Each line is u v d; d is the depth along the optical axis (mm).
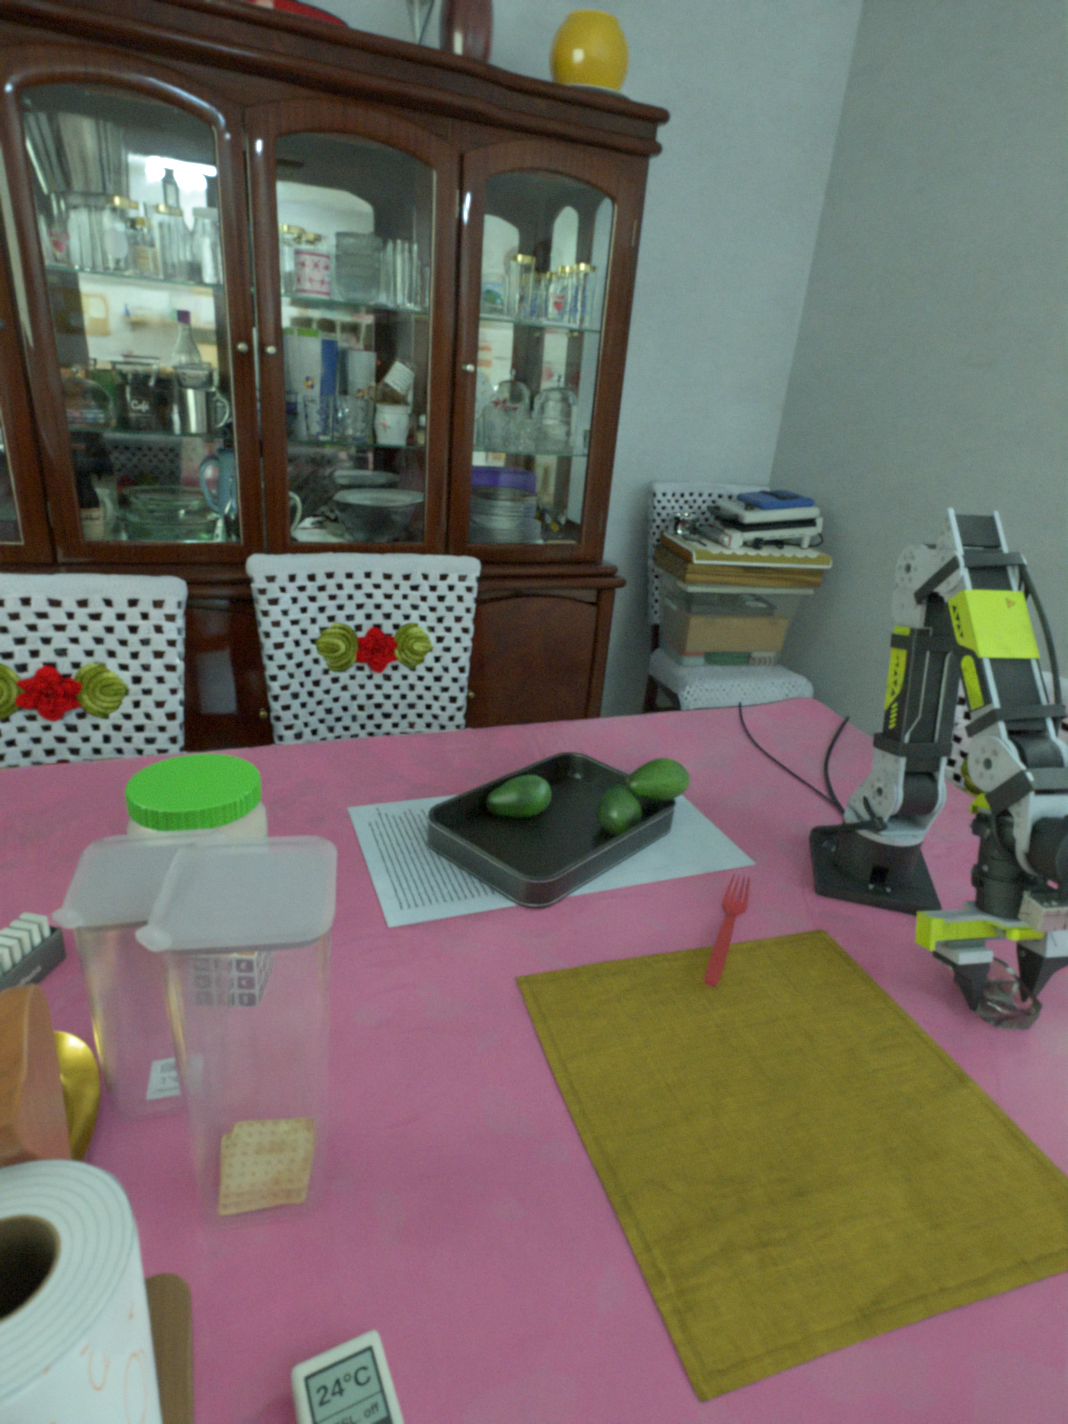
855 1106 710
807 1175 644
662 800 1092
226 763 833
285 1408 479
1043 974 827
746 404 2844
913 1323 552
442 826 994
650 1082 714
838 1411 501
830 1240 597
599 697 2488
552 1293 548
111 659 1316
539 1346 519
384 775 1184
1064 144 1943
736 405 2831
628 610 2997
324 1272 548
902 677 932
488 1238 578
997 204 2105
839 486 2677
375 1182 609
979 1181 654
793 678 2637
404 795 1140
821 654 2811
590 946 876
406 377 2053
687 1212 607
